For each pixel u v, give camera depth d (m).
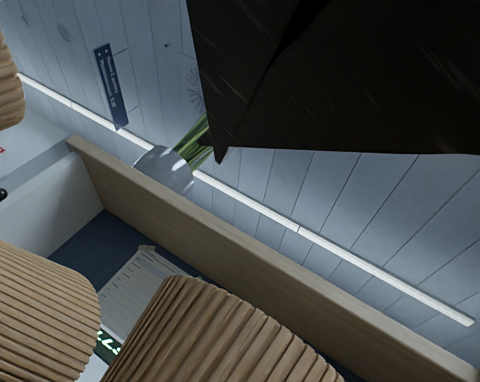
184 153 0.809
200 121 0.891
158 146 0.777
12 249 0.175
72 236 0.764
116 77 2.693
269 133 0.051
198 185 3.470
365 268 2.733
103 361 0.326
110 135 3.837
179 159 0.757
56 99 3.877
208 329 0.103
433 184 1.933
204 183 3.374
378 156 2.014
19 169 4.053
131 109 3.213
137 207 0.687
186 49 2.301
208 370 0.096
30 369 0.168
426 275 2.468
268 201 2.961
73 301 0.198
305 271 0.522
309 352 0.101
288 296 0.565
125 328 0.643
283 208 2.905
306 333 0.630
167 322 0.112
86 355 0.204
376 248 2.578
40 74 3.800
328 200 2.518
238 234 0.556
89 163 0.673
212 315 0.107
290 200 2.776
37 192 0.617
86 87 3.413
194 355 0.099
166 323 0.111
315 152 2.272
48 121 4.617
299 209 2.789
